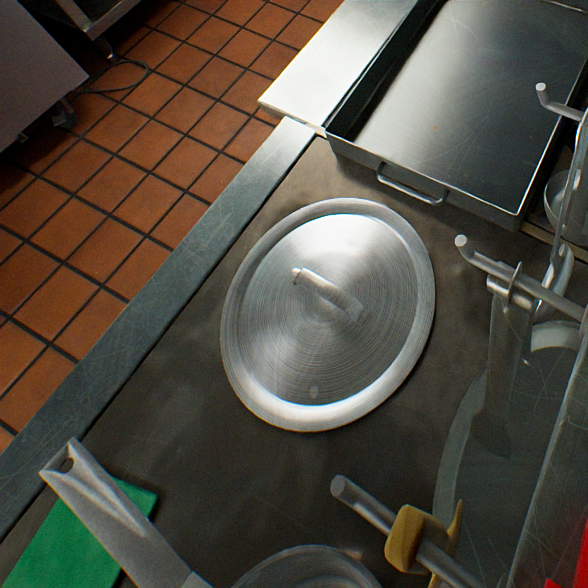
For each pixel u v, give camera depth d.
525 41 1.001
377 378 0.701
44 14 2.131
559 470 0.225
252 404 0.693
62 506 0.655
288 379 0.704
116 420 0.702
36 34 1.778
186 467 0.670
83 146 2.029
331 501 0.641
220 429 0.687
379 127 0.912
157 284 0.791
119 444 0.689
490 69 0.969
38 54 1.803
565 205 0.416
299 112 0.943
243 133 2.017
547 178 0.856
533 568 0.210
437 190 0.813
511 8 1.051
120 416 0.704
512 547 0.595
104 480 0.560
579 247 0.791
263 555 0.622
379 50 1.016
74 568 0.627
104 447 0.688
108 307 1.697
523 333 0.315
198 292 0.780
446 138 0.892
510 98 0.930
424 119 0.916
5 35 1.708
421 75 0.970
